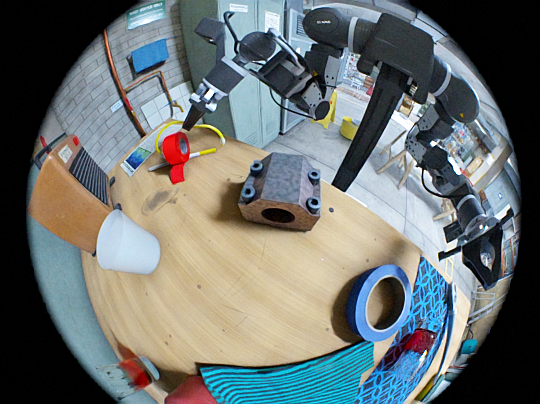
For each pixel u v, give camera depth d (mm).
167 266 166
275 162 164
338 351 110
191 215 207
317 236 194
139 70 315
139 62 265
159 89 601
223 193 227
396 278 136
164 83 572
